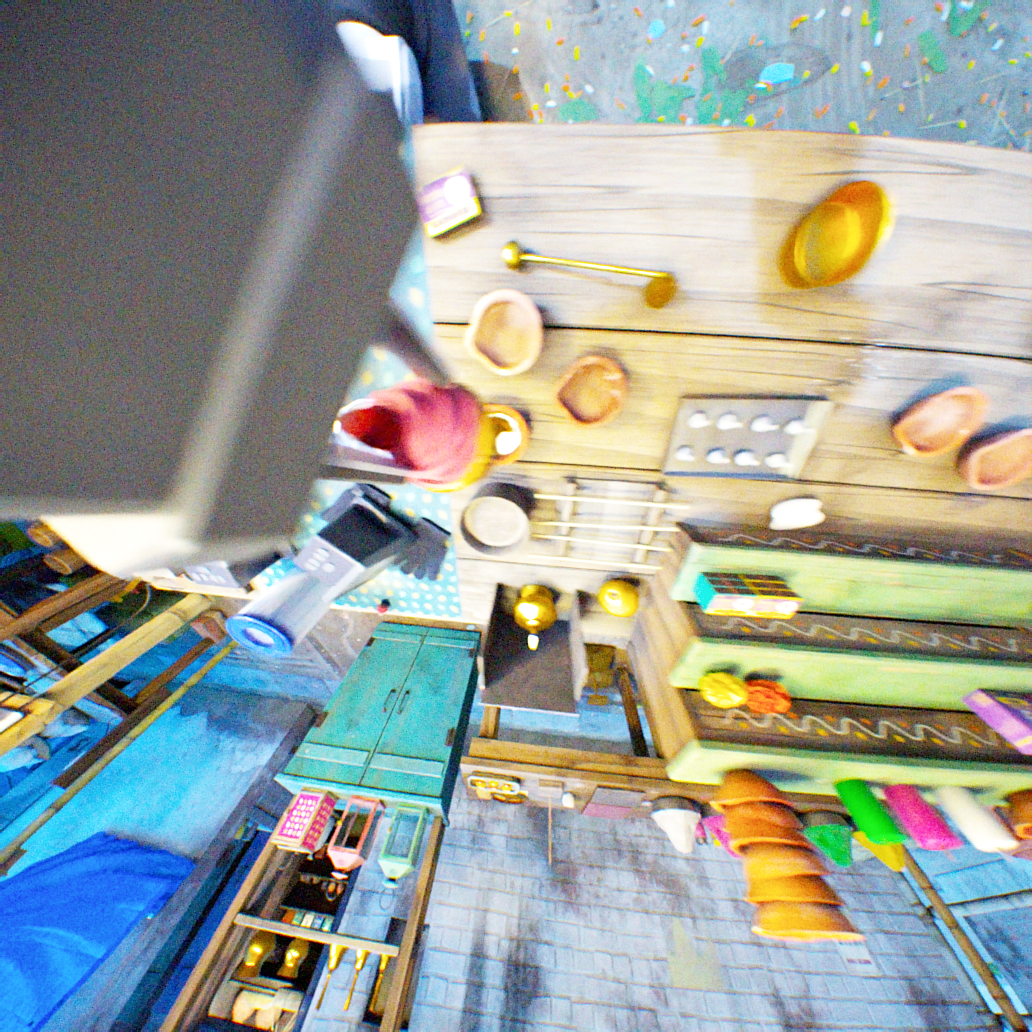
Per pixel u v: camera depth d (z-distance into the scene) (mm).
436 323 317
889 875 1844
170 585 571
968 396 265
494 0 621
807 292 260
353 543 372
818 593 356
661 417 332
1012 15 536
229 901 3238
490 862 1892
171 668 1798
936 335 265
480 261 273
